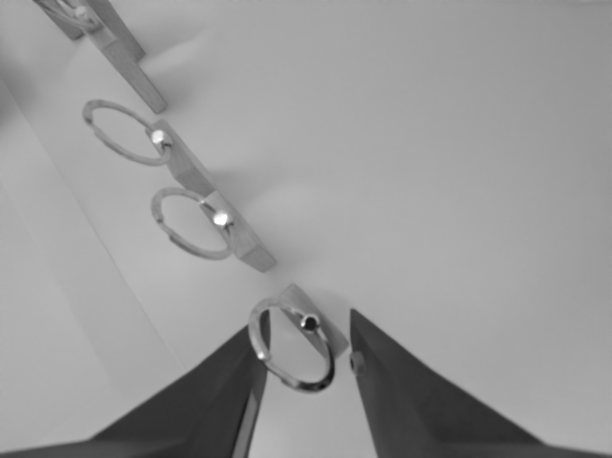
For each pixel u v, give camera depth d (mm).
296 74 189
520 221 158
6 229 177
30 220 177
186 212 172
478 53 184
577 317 145
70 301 163
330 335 103
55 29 212
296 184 172
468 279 153
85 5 171
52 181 182
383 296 154
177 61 198
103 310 161
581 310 146
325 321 105
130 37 186
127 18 210
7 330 162
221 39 200
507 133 170
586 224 155
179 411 56
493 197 162
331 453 138
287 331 153
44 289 166
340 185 170
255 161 177
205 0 209
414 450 56
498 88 178
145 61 200
